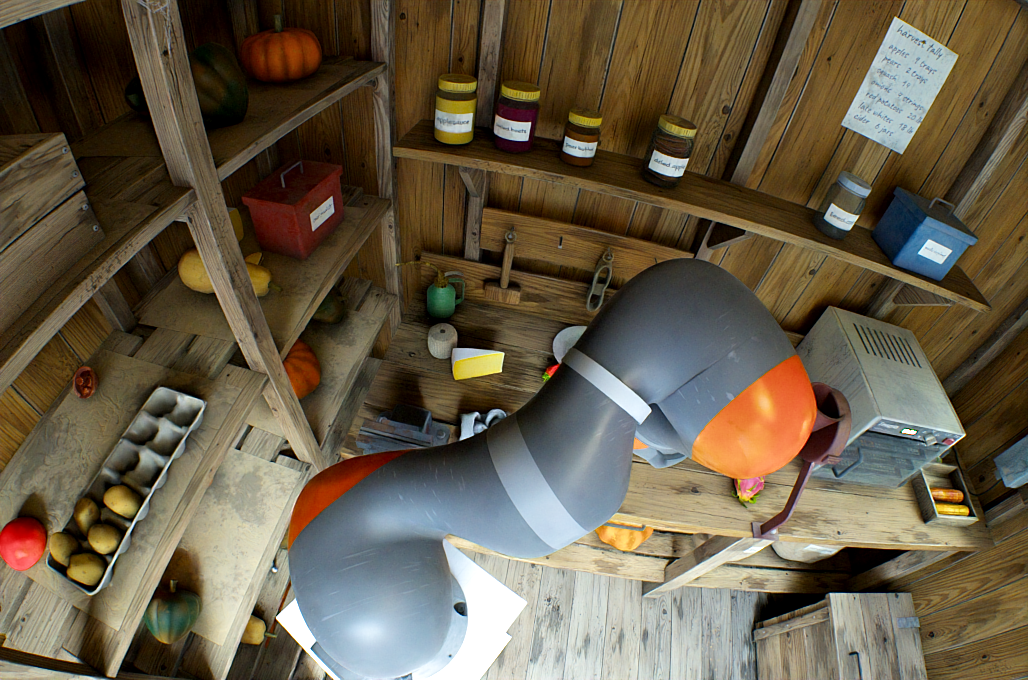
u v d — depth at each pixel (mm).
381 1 697
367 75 724
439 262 1181
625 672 1332
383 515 390
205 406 585
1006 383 975
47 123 472
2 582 341
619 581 1573
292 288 778
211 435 556
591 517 353
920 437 793
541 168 783
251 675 828
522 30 792
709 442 348
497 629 701
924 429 772
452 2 768
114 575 398
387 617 349
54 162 257
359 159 1072
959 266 910
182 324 685
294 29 631
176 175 395
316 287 787
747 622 1468
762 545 1289
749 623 1465
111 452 475
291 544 403
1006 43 519
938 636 952
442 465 390
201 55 427
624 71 816
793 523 889
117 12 518
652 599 1529
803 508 918
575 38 786
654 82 819
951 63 598
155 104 335
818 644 1066
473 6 769
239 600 659
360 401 1428
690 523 879
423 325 1191
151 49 293
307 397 982
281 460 866
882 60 651
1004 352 1000
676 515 890
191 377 615
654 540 1482
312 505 415
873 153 793
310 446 845
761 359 320
